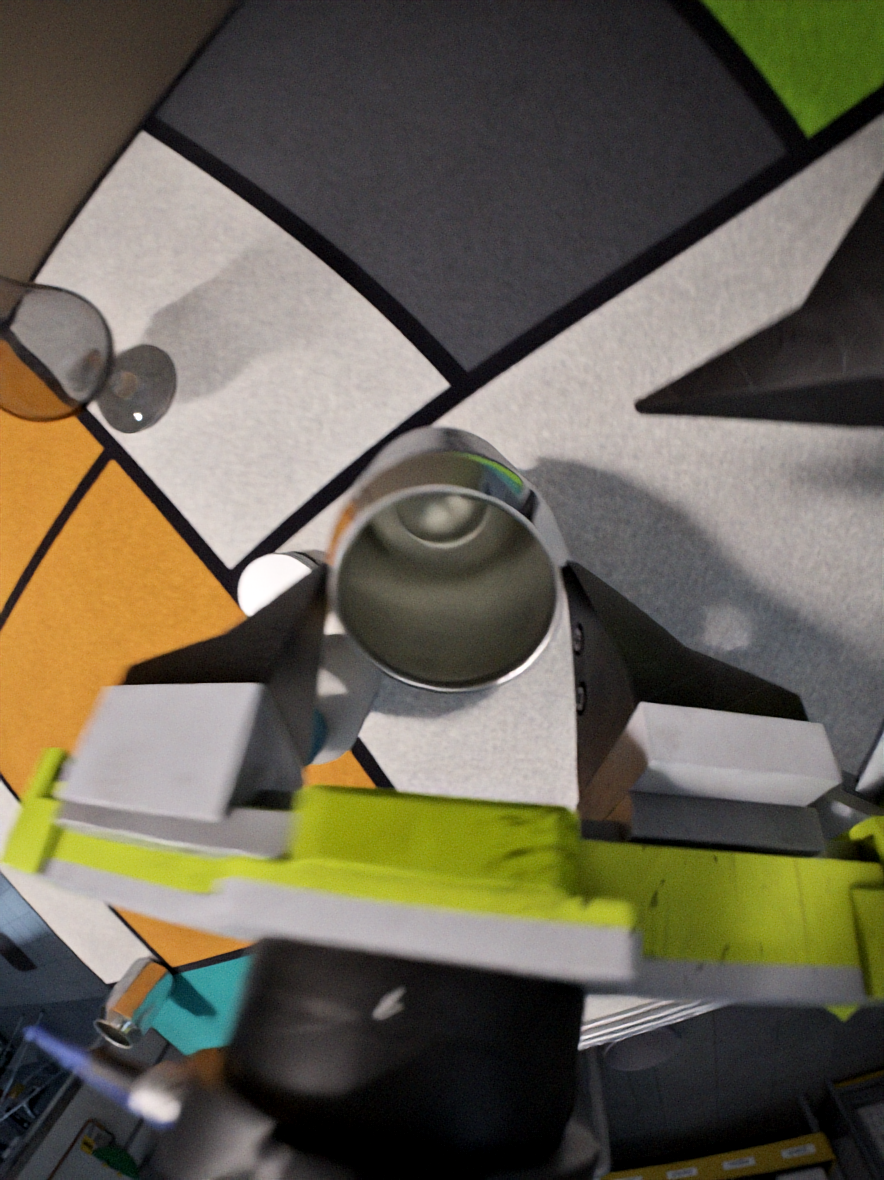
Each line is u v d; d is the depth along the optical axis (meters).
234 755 0.078
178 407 0.254
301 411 0.232
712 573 0.181
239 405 0.242
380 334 0.192
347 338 0.200
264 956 0.061
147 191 0.171
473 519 0.164
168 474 0.281
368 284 0.177
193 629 0.333
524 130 0.097
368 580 0.157
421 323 0.181
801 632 0.166
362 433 0.228
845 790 0.055
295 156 0.140
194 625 0.331
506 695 0.271
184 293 0.209
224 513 0.282
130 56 0.099
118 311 0.226
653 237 0.105
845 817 0.051
